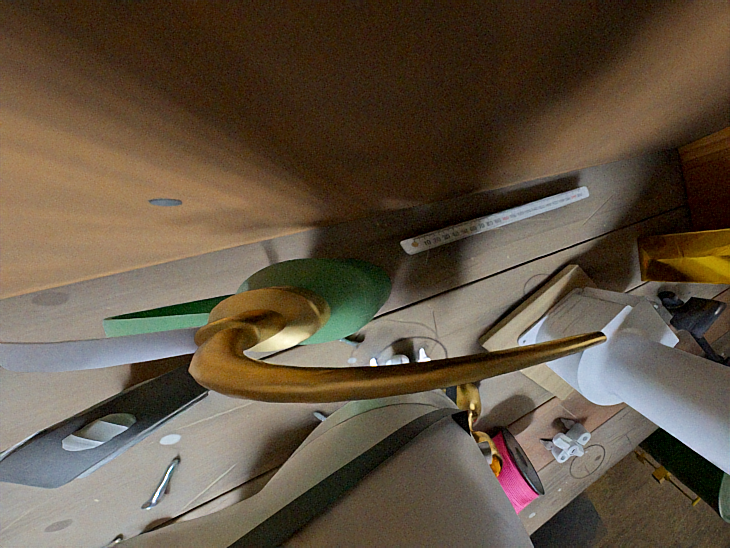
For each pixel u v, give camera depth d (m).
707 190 0.322
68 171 0.056
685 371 0.138
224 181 0.079
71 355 0.058
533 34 0.057
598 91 0.095
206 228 0.114
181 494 0.168
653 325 0.210
